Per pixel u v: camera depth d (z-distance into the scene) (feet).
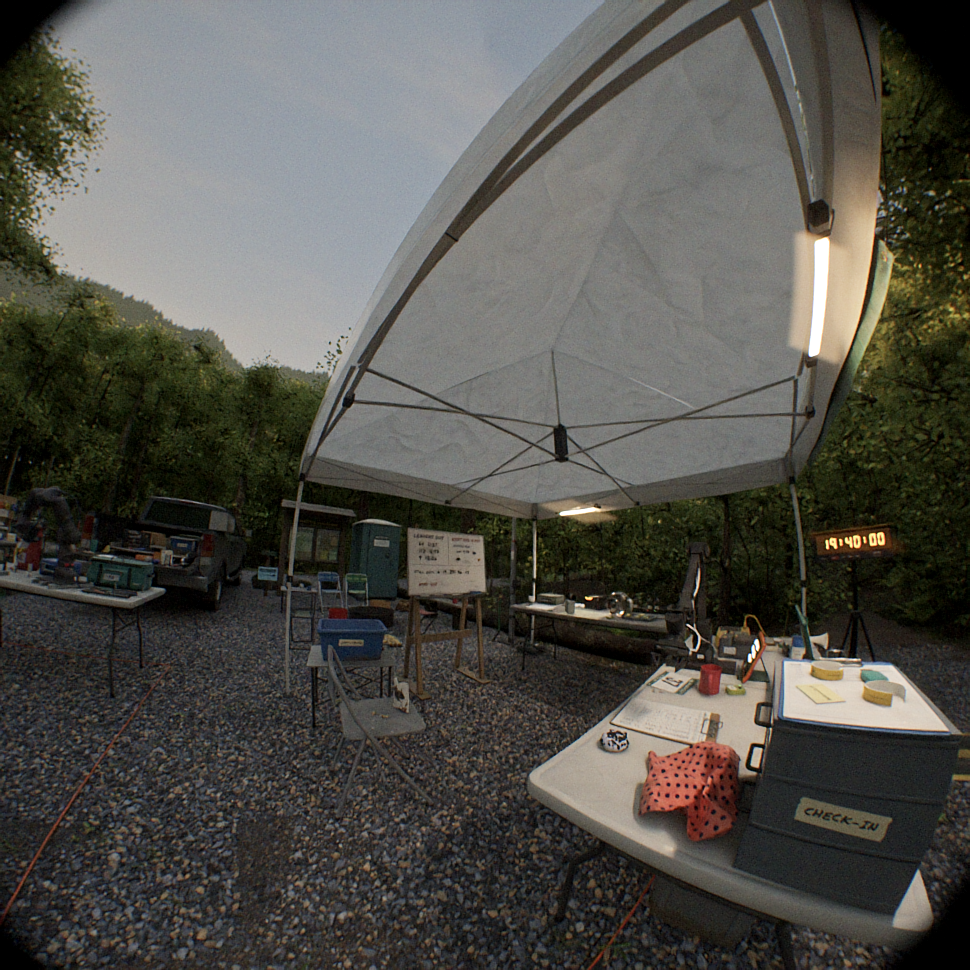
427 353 4.380
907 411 4.314
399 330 3.465
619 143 1.253
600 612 8.510
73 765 1.391
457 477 10.209
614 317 4.121
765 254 1.570
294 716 5.181
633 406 7.081
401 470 9.251
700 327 3.162
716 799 0.936
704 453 6.947
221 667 6.576
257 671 6.977
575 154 1.363
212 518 11.772
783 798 0.544
